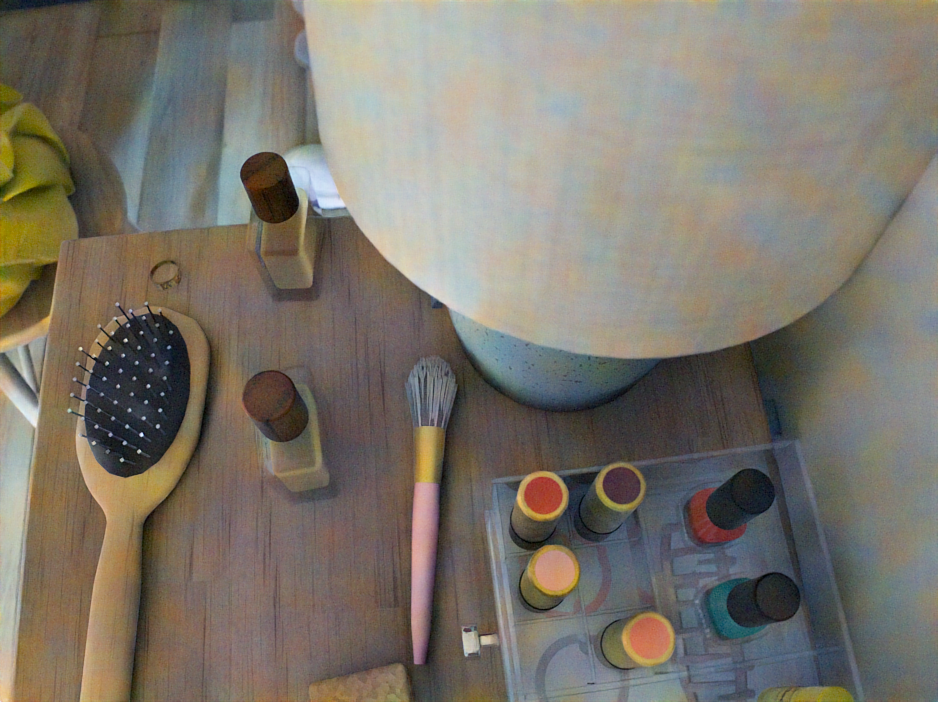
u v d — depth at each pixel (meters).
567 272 0.211
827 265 0.221
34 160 0.835
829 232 0.201
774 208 0.182
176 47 1.609
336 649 0.400
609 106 0.156
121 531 0.411
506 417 0.449
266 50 1.602
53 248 0.834
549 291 0.221
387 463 0.439
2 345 0.857
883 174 0.185
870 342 0.367
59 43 1.622
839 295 0.394
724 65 0.142
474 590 0.412
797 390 0.453
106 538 0.410
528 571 0.294
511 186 0.188
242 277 0.485
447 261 0.232
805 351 0.439
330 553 0.420
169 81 1.572
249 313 0.475
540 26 0.145
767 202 0.179
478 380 0.458
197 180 1.475
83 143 0.959
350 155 0.234
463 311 0.251
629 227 0.189
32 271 0.840
